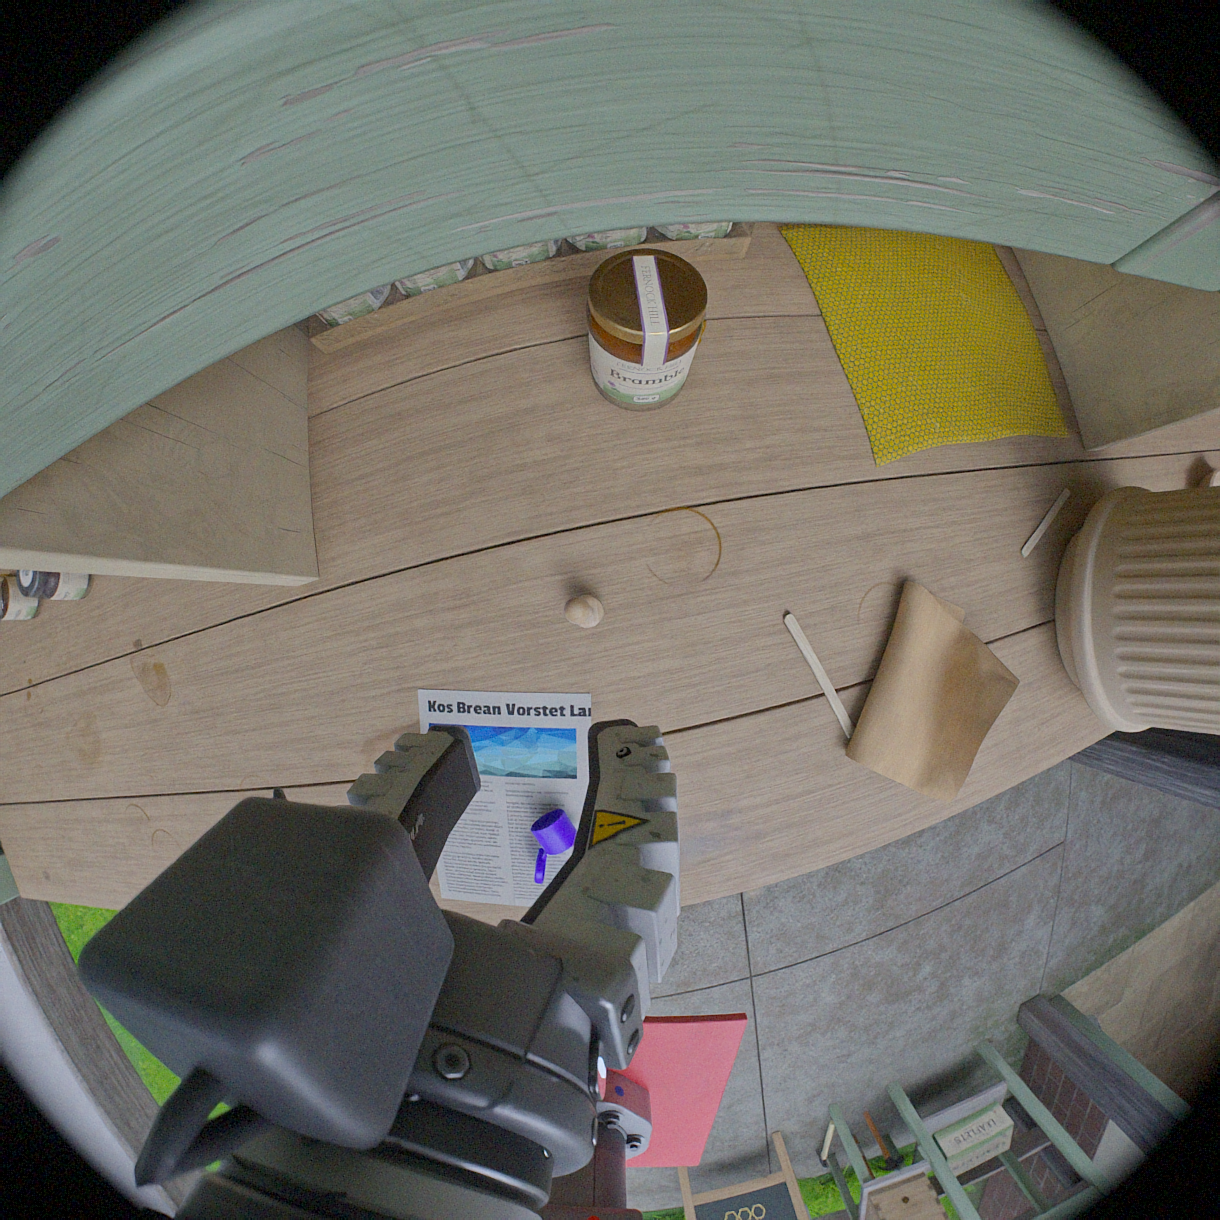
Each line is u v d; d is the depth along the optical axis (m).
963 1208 0.696
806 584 0.324
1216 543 0.170
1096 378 0.284
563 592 0.323
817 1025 1.223
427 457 0.319
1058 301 0.292
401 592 0.322
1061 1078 1.034
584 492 0.321
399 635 0.323
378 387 0.317
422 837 0.096
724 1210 1.003
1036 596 0.327
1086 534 0.275
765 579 0.324
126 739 0.322
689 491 0.322
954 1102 1.258
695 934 1.203
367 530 0.320
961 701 0.299
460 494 0.320
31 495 0.098
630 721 0.126
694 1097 0.376
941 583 0.326
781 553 0.324
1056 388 0.322
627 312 0.215
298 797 0.325
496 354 0.320
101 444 0.129
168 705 0.322
